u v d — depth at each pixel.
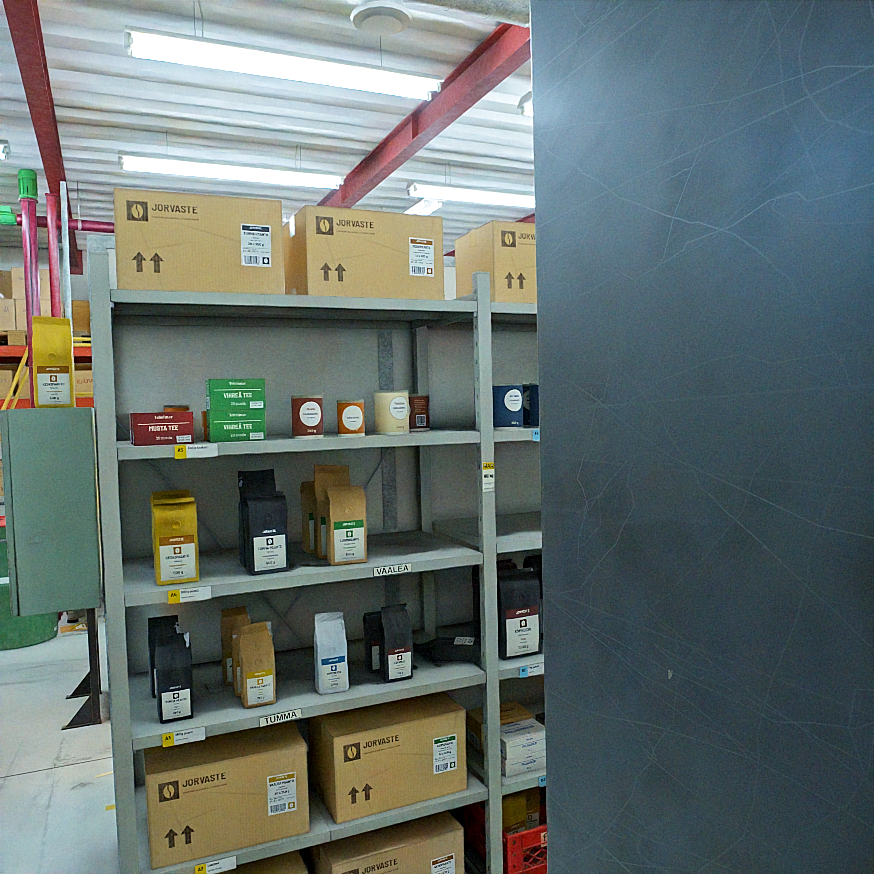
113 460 1.740
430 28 3.877
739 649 0.165
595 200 0.206
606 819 0.214
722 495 0.168
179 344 2.268
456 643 2.253
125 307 1.947
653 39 0.182
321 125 5.123
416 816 2.088
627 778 0.204
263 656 1.956
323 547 2.121
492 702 2.173
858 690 0.139
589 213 0.209
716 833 0.174
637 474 0.195
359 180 6.037
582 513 0.219
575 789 0.228
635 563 0.197
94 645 3.885
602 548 0.211
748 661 0.163
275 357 2.388
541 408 0.237
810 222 0.144
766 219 0.154
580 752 0.225
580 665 0.223
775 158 0.151
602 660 0.213
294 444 1.915
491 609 2.161
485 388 2.130
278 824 1.945
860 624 0.138
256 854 1.907
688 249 0.175
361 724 2.081
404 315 2.264
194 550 1.875
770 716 0.158
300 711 1.941
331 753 2.023
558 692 0.235
